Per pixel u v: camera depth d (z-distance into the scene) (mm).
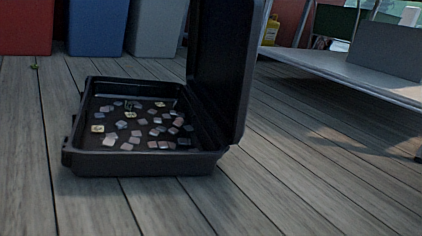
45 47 1357
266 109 1193
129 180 606
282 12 2869
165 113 966
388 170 856
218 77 804
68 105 903
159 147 737
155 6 1591
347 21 2547
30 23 1278
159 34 1685
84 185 568
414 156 991
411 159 961
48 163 659
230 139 653
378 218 629
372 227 597
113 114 890
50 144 682
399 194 738
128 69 1407
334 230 568
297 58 1398
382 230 593
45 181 560
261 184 675
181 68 1609
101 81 999
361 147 985
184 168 631
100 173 583
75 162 566
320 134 1033
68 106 896
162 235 484
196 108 868
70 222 477
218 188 632
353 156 906
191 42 1021
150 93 1059
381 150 990
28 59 1283
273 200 625
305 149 895
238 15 659
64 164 574
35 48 1334
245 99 585
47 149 684
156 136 798
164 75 1415
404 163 922
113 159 564
